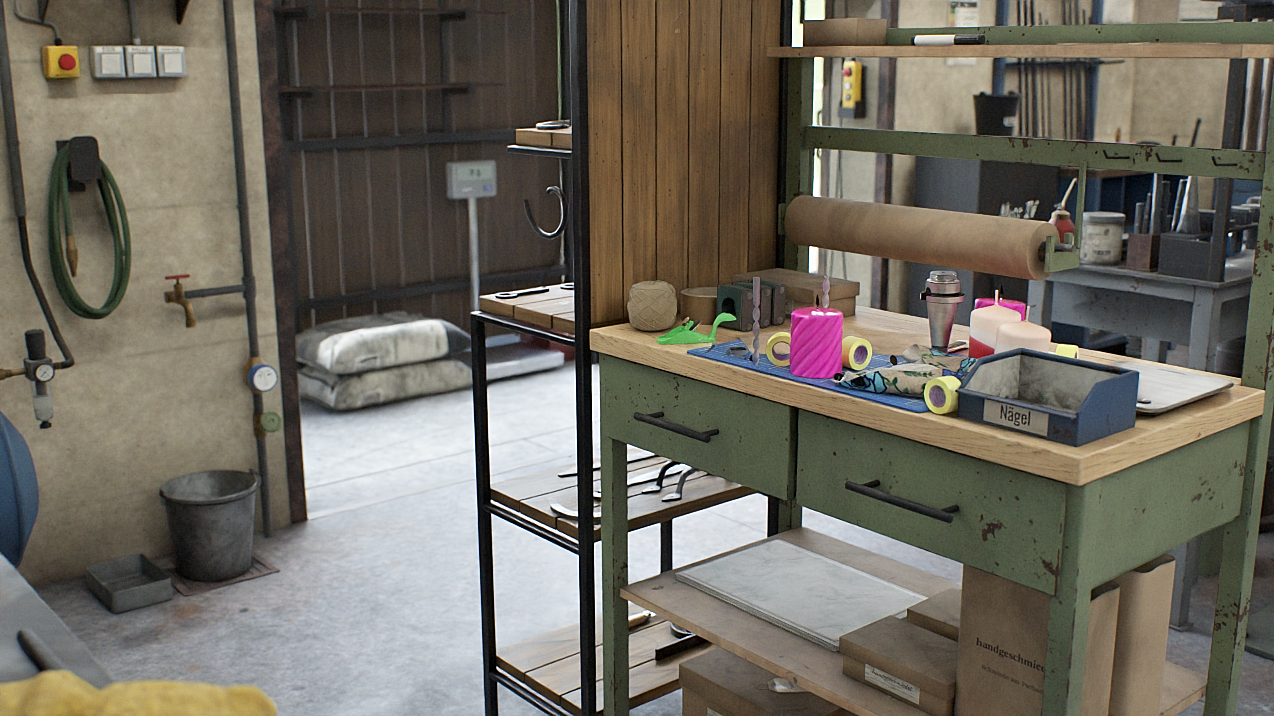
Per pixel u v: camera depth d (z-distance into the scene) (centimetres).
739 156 232.3
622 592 222.4
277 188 354.2
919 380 167.8
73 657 105.8
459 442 455.2
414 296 559.0
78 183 319.7
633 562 347.0
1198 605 317.7
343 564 346.2
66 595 326.4
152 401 342.5
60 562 334.1
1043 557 151.7
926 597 215.6
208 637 302.7
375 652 295.0
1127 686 171.1
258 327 358.2
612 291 218.8
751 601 214.2
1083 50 176.3
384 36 527.6
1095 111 604.6
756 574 225.4
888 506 169.5
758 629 206.2
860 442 171.6
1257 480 177.0
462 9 548.8
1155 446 155.2
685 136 223.1
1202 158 176.2
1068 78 592.9
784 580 222.7
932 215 203.9
